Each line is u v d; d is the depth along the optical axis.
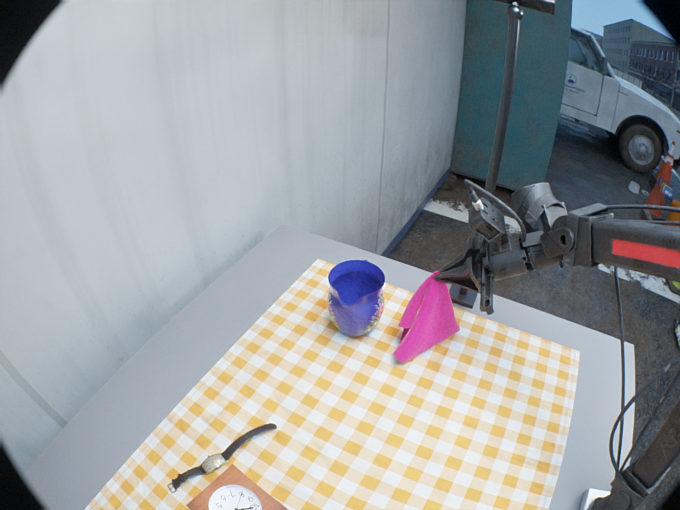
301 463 0.470
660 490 0.907
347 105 1.159
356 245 1.648
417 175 2.182
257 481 0.441
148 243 0.644
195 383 0.569
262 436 0.502
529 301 2.007
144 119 0.531
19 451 0.370
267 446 0.489
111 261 0.566
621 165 4.205
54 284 0.454
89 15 0.319
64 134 0.389
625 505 0.258
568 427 0.490
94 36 0.352
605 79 3.597
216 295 0.741
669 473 0.961
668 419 0.234
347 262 0.645
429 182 2.496
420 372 0.603
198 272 0.807
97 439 0.446
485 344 0.647
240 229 0.897
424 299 0.575
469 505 0.408
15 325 0.382
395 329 0.679
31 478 0.331
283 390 0.571
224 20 0.580
